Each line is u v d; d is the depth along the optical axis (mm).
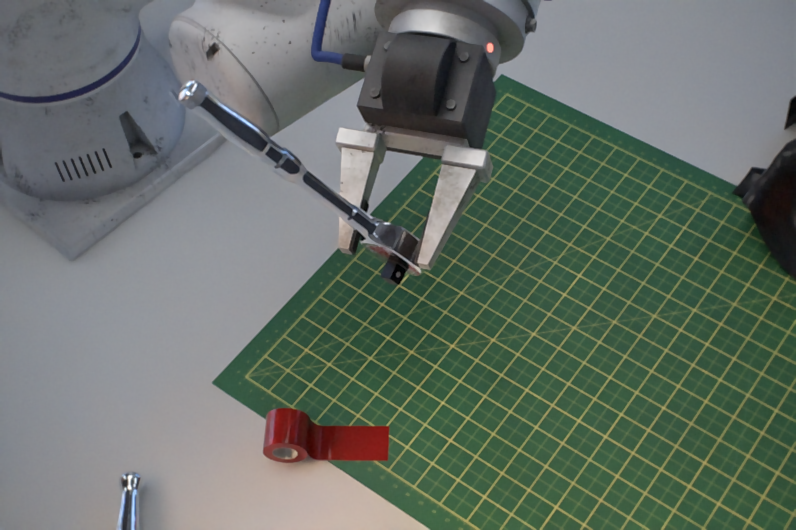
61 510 948
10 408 1005
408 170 1147
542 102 1191
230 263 1088
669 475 945
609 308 1041
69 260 1096
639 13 1267
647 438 965
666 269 1064
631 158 1143
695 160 1142
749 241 1079
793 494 932
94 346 1039
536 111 1184
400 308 1049
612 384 996
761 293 1045
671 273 1061
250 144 612
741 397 984
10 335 1049
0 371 1027
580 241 1086
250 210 1124
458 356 1017
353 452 966
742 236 1083
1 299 1073
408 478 951
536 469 952
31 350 1039
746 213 1099
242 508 943
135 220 1122
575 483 943
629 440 964
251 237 1105
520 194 1122
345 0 779
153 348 1036
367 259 1082
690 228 1091
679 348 1014
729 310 1036
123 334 1046
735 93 1193
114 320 1055
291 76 766
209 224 1116
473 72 673
